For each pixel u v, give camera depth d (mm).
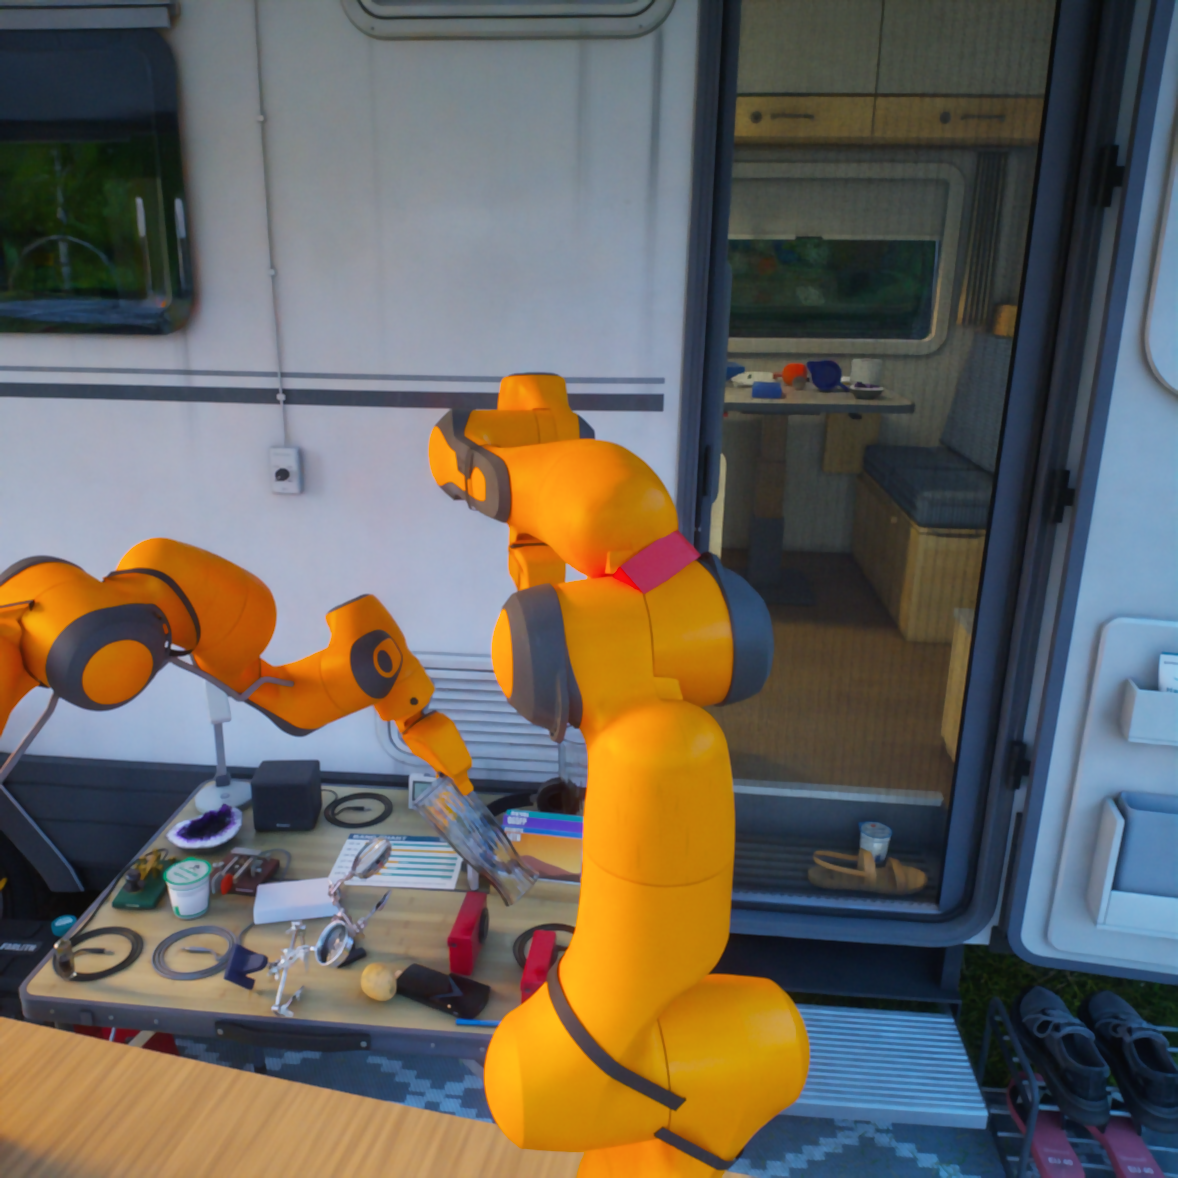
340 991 1389
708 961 712
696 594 747
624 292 1669
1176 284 1485
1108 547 1625
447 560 1834
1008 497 1747
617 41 1563
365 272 1699
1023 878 1815
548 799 1812
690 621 732
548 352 1708
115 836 2050
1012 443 1720
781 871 2131
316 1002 1367
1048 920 1823
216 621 1083
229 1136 1108
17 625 968
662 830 671
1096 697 1677
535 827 1644
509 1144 1106
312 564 1860
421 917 1545
